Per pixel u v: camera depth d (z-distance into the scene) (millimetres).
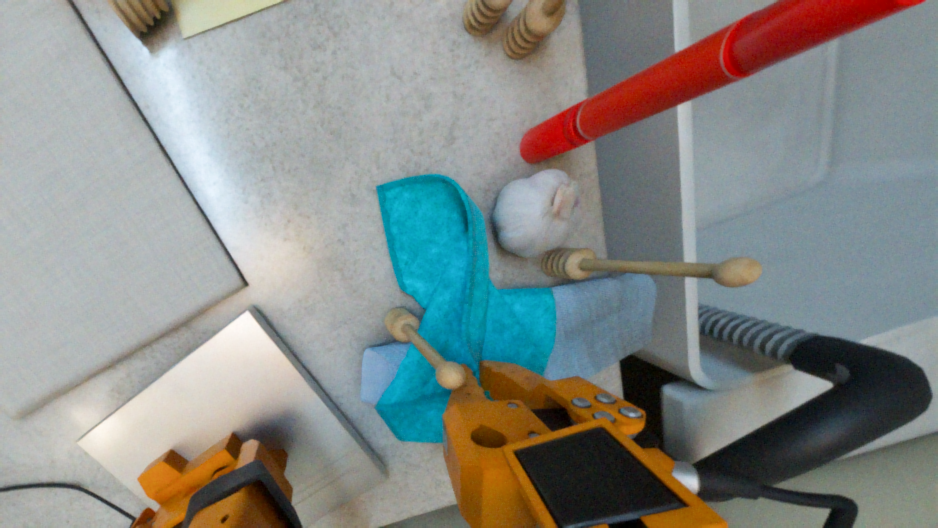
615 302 223
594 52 234
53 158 202
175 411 243
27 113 194
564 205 174
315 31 189
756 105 463
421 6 186
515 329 214
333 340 245
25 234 215
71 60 188
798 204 463
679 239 220
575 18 189
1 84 189
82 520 292
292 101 199
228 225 220
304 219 219
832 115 464
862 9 80
